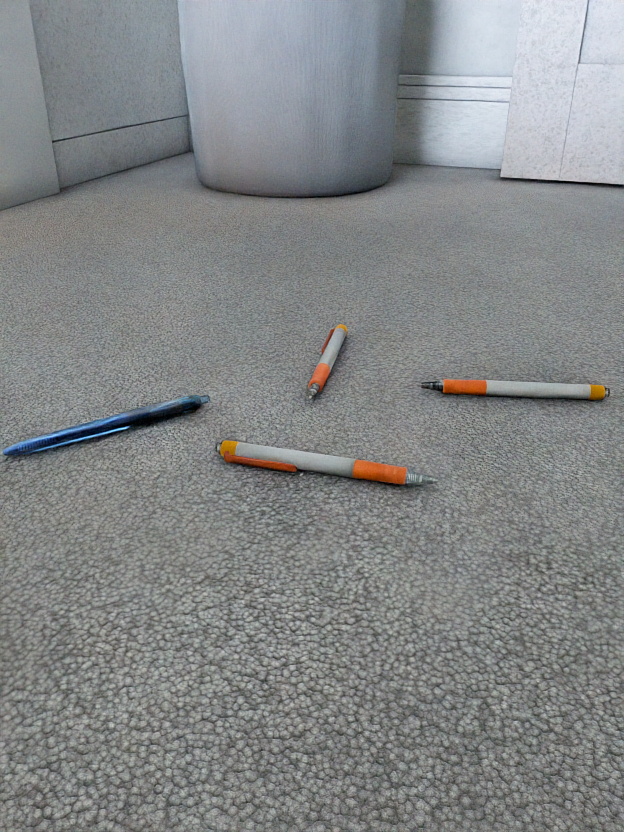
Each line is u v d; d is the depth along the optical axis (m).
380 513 0.386
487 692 0.280
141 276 0.765
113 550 0.358
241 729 0.265
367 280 0.751
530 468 0.426
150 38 1.371
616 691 0.280
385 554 0.355
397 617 0.317
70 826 0.232
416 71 1.367
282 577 0.340
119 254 0.842
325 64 1.021
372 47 1.047
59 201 1.114
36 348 0.589
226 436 0.460
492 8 1.272
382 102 1.115
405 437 0.459
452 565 0.348
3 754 0.255
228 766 0.252
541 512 0.386
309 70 1.020
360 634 0.308
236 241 0.894
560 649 0.300
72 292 0.718
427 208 1.065
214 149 1.131
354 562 0.350
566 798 0.241
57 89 1.153
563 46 1.134
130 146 1.373
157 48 1.399
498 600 0.326
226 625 0.313
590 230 0.947
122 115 1.330
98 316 0.656
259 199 1.123
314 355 0.576
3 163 1.047
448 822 0.233
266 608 0.322
